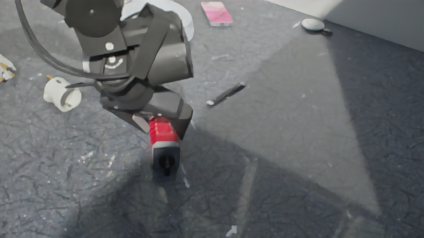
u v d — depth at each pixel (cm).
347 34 112.6
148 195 62.8
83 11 41.6
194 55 96.6
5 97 78.3
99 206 60.4
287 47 103.7
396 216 63.9
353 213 63.6
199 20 111.3
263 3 124.1
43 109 76.5
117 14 42.0
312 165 71.2
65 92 76.8
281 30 110.9
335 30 113.9
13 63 87.4
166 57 45.4
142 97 52.0
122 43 44.2
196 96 83.9
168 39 44.9
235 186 65.8
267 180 67.5
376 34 112.7
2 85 81.1
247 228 59.7
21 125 72.6
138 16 47.2
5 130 71.2
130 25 45.3
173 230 58.3
